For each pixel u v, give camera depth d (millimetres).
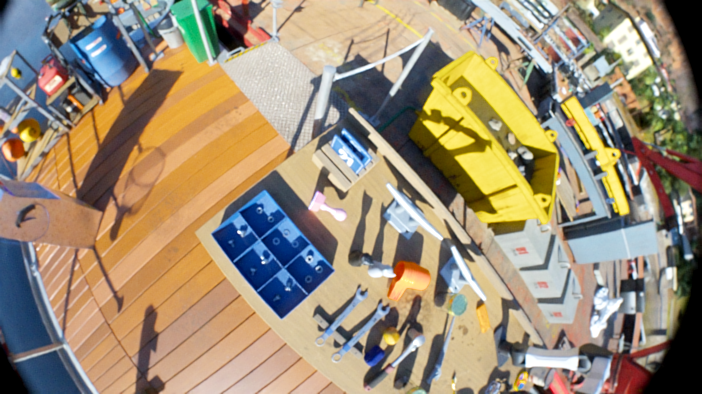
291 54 1875
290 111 1643
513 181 1123
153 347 854
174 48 1660
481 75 1537
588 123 1179
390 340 495
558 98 2290
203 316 1035
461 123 1190
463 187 1529
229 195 1335
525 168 1452
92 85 1248
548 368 458
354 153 577
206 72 1627
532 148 1508
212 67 1658
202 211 1258
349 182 618
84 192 1031
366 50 2133
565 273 1277
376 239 628
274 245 559
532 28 3398
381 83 1980
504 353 517
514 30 2372
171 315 977
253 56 1781
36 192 533
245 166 1425
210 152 1402
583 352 256
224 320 1060
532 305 1511
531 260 1336
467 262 664
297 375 1023
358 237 619
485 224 1692
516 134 1581
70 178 1011
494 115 1590
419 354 522
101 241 977
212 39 1522
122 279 949
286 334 484
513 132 1594
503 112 1575
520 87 2966
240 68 1702
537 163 1467
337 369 471
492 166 1205
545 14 2836
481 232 1653
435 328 561
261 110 1594
